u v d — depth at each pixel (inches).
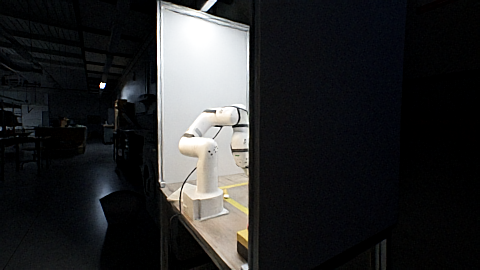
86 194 125.57
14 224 91.02
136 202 89.73
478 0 31.18
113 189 134.56
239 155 39.37
